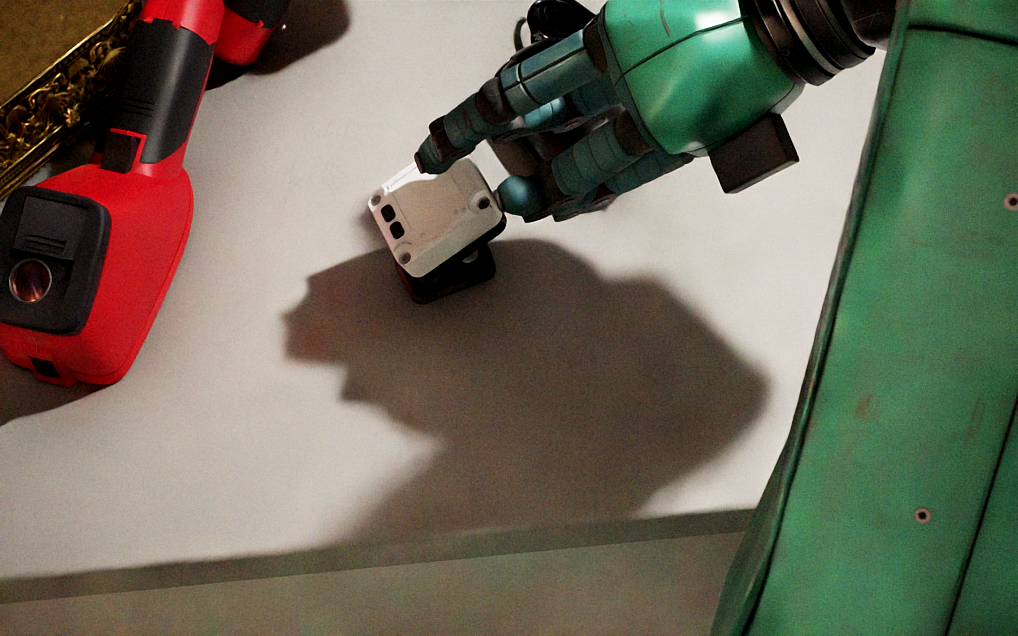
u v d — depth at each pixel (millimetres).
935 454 299
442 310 724
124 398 698
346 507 666
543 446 683
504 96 627
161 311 725
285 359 709
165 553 654
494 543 668
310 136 786
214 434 687
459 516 663
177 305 727
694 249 744
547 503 667
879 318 295
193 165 775
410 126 789
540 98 624
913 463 301
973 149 279
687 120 596
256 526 661
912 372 295
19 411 694
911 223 287
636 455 680
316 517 663
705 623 782
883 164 290
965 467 298
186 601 701
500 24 830
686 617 774
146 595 691
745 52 590
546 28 828
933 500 302
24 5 765
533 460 679
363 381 702
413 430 687
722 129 608
